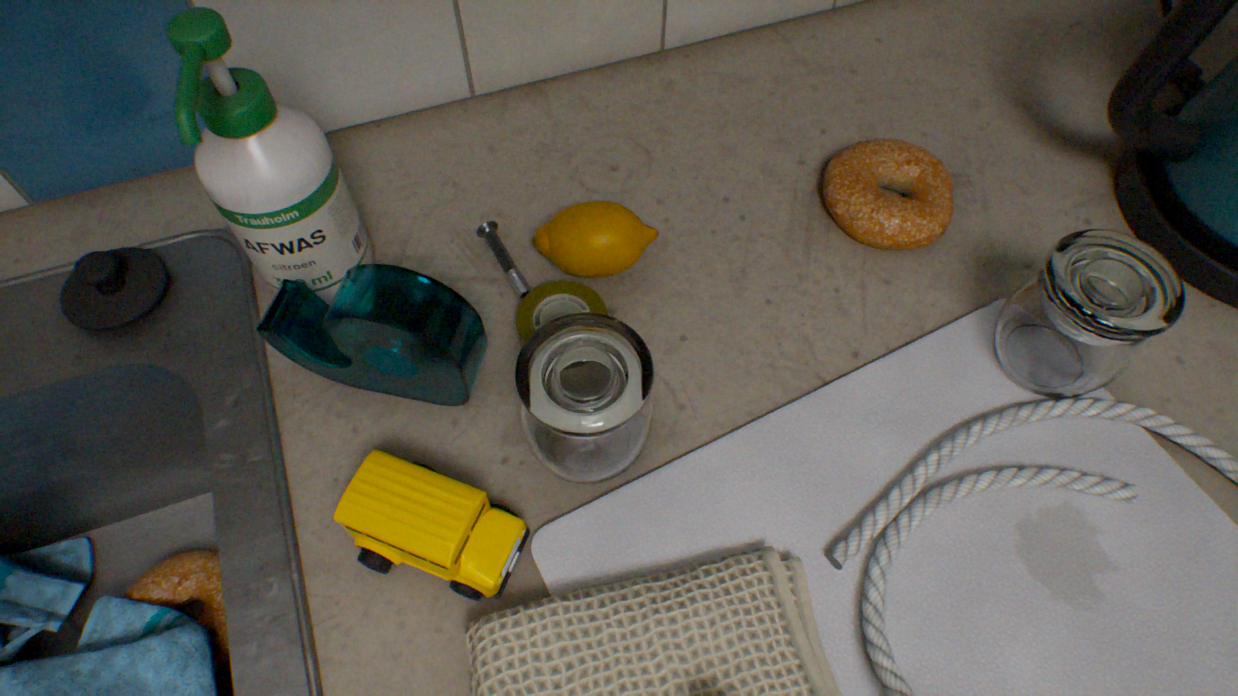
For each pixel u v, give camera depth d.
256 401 0.445
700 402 0.448
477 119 0.568
